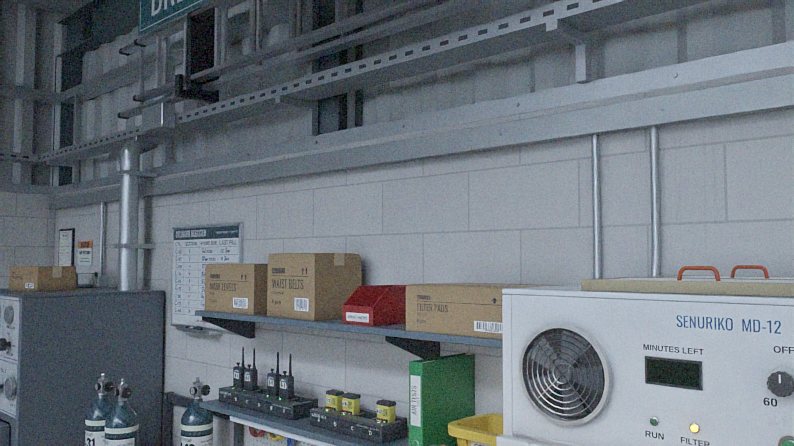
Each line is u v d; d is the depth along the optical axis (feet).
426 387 6.585
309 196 9.230
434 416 6.660
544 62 7.291
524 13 6.291
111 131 14.966
